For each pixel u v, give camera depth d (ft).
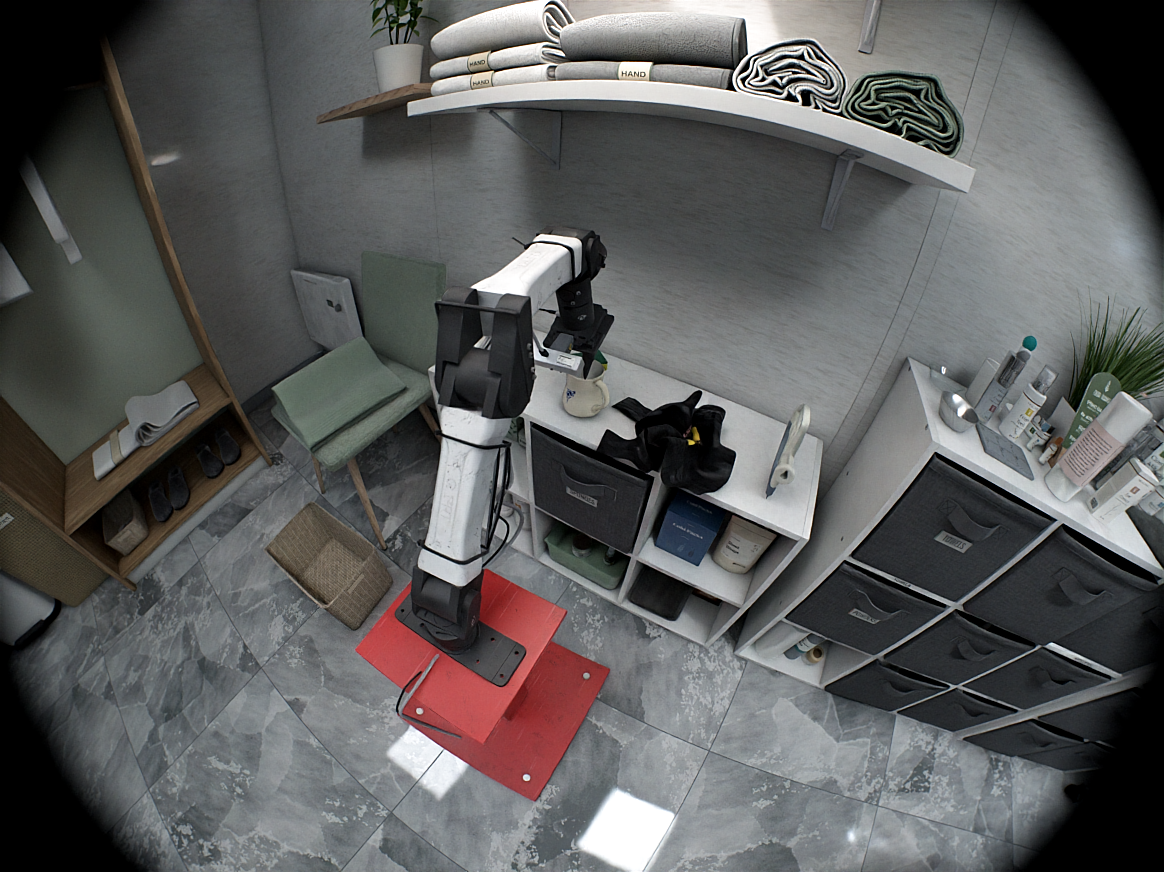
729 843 1.970
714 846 1.965
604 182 2.424
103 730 1.621
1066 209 0.896
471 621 1.463
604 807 2.285
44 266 1.803
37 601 1.954
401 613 1.713
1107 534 0.893
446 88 1.595
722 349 2.748
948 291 1.595
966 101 0.953
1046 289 1.166
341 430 3.209
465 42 1.395
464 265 3.548
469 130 2.600
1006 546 1.289
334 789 2.077
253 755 2.071
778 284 2.247
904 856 1.539
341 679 2.864
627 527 2.809
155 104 2.120
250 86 3.006
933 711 2.244
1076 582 0.988
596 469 2.590
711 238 2.308
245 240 4.267
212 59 2.361
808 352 2.389
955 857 1.384
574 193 2.584
